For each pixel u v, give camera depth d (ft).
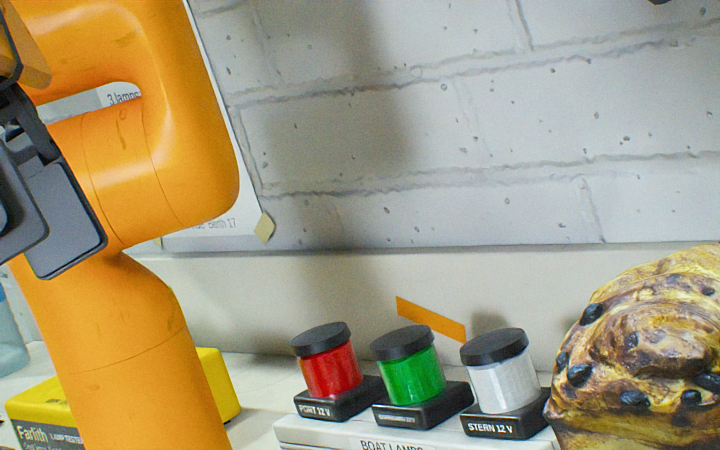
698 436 3.181
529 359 3.997
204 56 5.281
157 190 3.844
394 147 4.780
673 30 3.881
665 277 3.361
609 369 3.217
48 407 4.955
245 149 5.325
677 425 3.191
